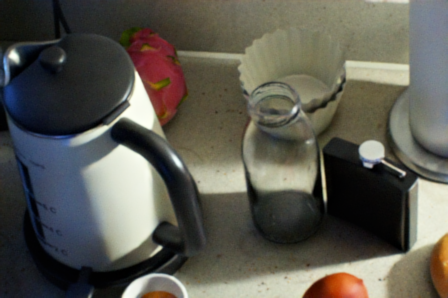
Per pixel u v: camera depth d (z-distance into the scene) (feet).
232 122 3.991
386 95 3.985
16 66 3.363
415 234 3.537
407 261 3.539
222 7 4.005
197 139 3.960
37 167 3.236
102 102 3.128
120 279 3.570
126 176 3.282
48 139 3.126
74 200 3.290
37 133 3.123
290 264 3.586
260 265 3.597
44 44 3.349
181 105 4.071
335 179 3.516
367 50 4.030
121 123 3.139
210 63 4.186
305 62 3.969
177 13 4.074
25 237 3.685
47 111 3.128
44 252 3.621
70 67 3.214
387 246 3.584
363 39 3.991
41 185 3.292
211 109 4.041
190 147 3.941
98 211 3.325
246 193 3.785
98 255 3.462
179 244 3.393
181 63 4.204
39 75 3.214
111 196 3.298
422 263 3.527
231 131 3.965
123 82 3.172
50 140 3.127
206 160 3.896
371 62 4.075
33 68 3.245
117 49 3.259
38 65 3.249
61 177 3.226
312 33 3.882
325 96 3.713
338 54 3.821
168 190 3.134
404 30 3.915
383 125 3.900
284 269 3.576
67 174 3.213
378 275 3.520
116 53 3.245
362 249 3.588
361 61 4.081
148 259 3.539
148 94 3.853
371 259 3.560
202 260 3.636
